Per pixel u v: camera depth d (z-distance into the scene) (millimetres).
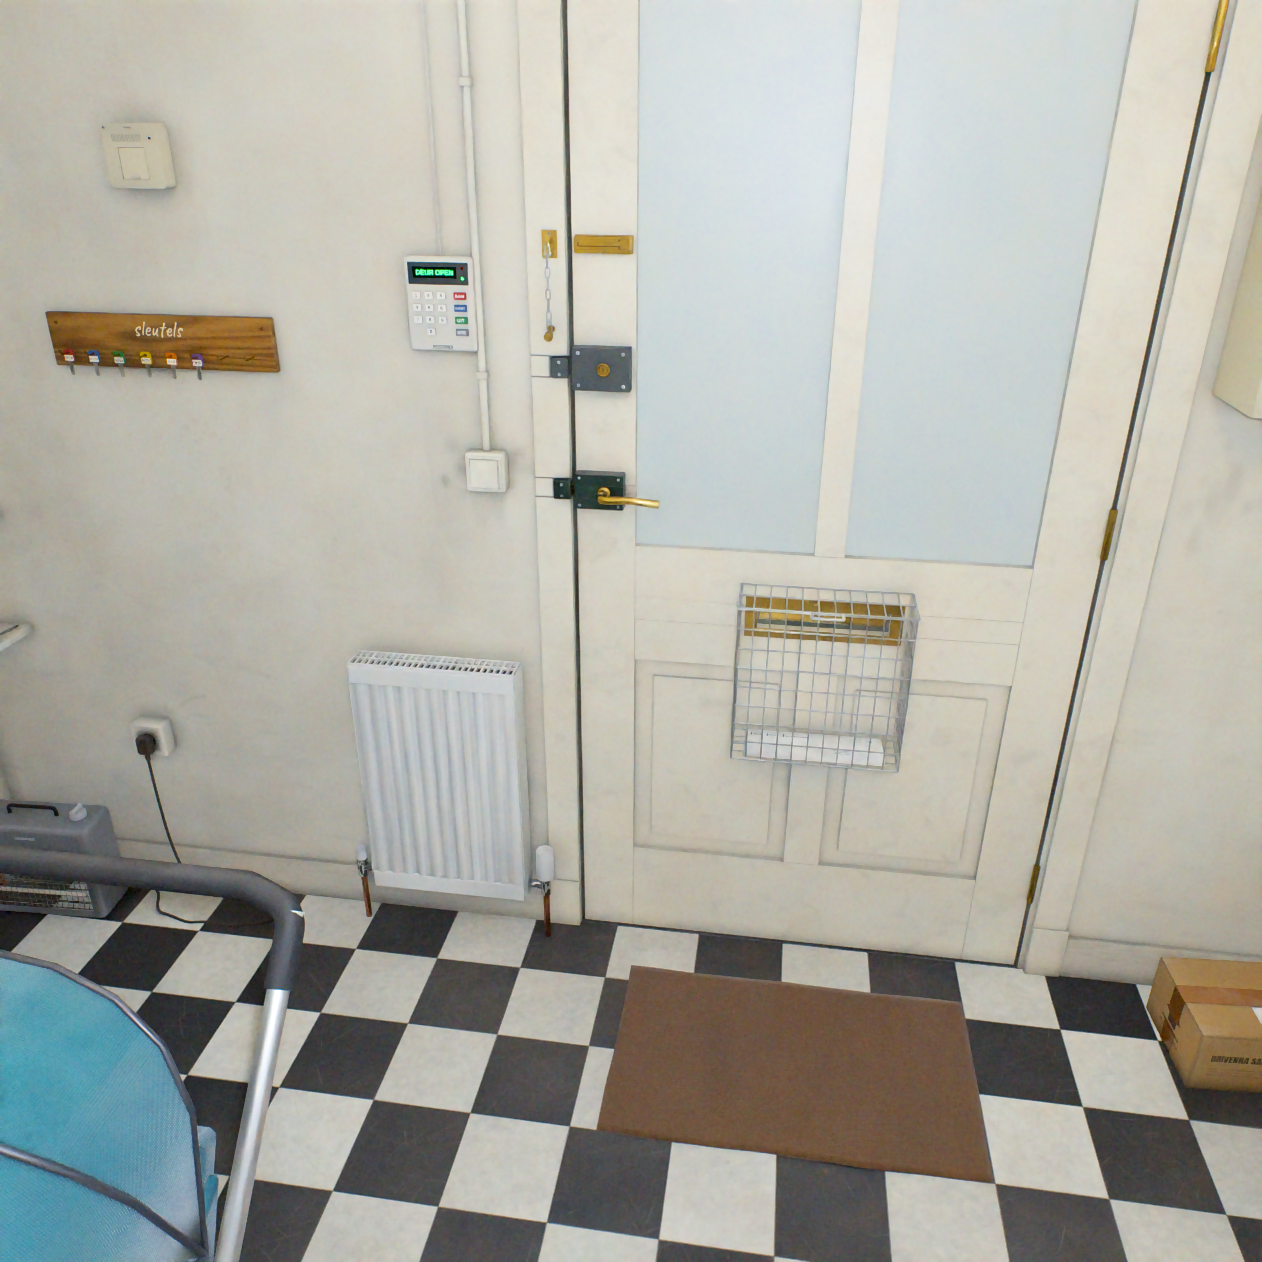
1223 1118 2045
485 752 2259
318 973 2390
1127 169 1693
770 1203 1877
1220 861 2213
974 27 1656
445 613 2238
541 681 2275
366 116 1831
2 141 1947
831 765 2272
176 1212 919
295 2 1770
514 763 2259
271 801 2538
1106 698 2079
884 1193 1896
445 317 1933
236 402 2101
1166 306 1769
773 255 1847
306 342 2025
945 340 1865
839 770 2274
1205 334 1767
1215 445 1853
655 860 2441
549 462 2043
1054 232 1764
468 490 2073
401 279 1945
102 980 2368
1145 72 1632
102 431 2175
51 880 2485
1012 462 1939
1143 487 1892
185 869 1099
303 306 1995
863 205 1774
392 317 1978
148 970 2397
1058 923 2329
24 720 2546
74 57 1863
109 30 1834
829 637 2125
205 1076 2127
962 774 2226
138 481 2213
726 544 2095
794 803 2314
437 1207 1869
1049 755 2168
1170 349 1786
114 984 2357
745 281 1873
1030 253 1783
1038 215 1757
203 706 2444
